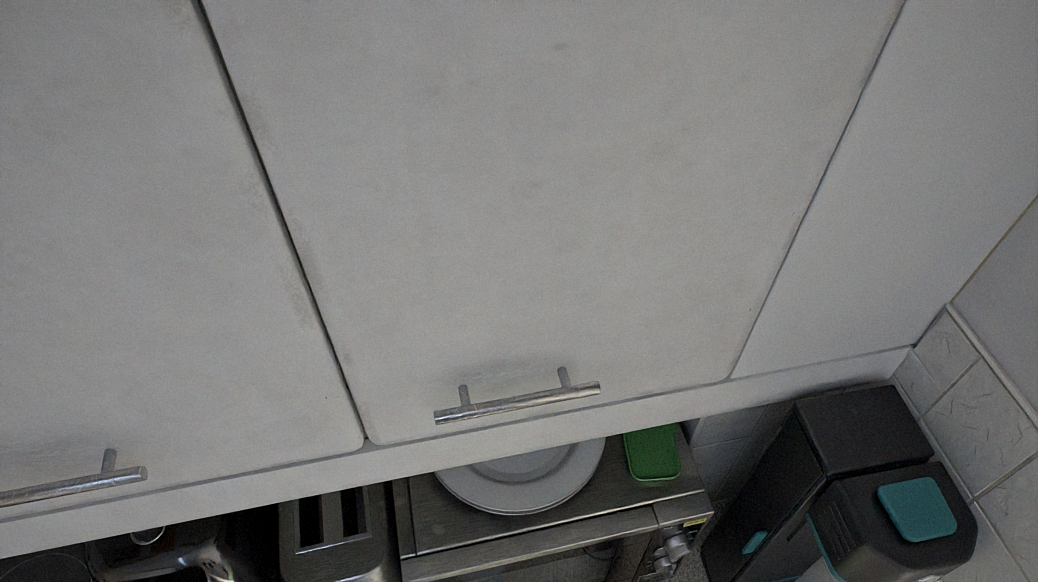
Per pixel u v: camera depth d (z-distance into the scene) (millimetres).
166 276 359
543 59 311
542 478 750
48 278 342
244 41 272
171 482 524
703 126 367
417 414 532
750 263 479
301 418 497
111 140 292
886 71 374
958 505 588
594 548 770
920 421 665
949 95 401
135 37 261
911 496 579
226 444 500
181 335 398
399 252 387
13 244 321
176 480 523
